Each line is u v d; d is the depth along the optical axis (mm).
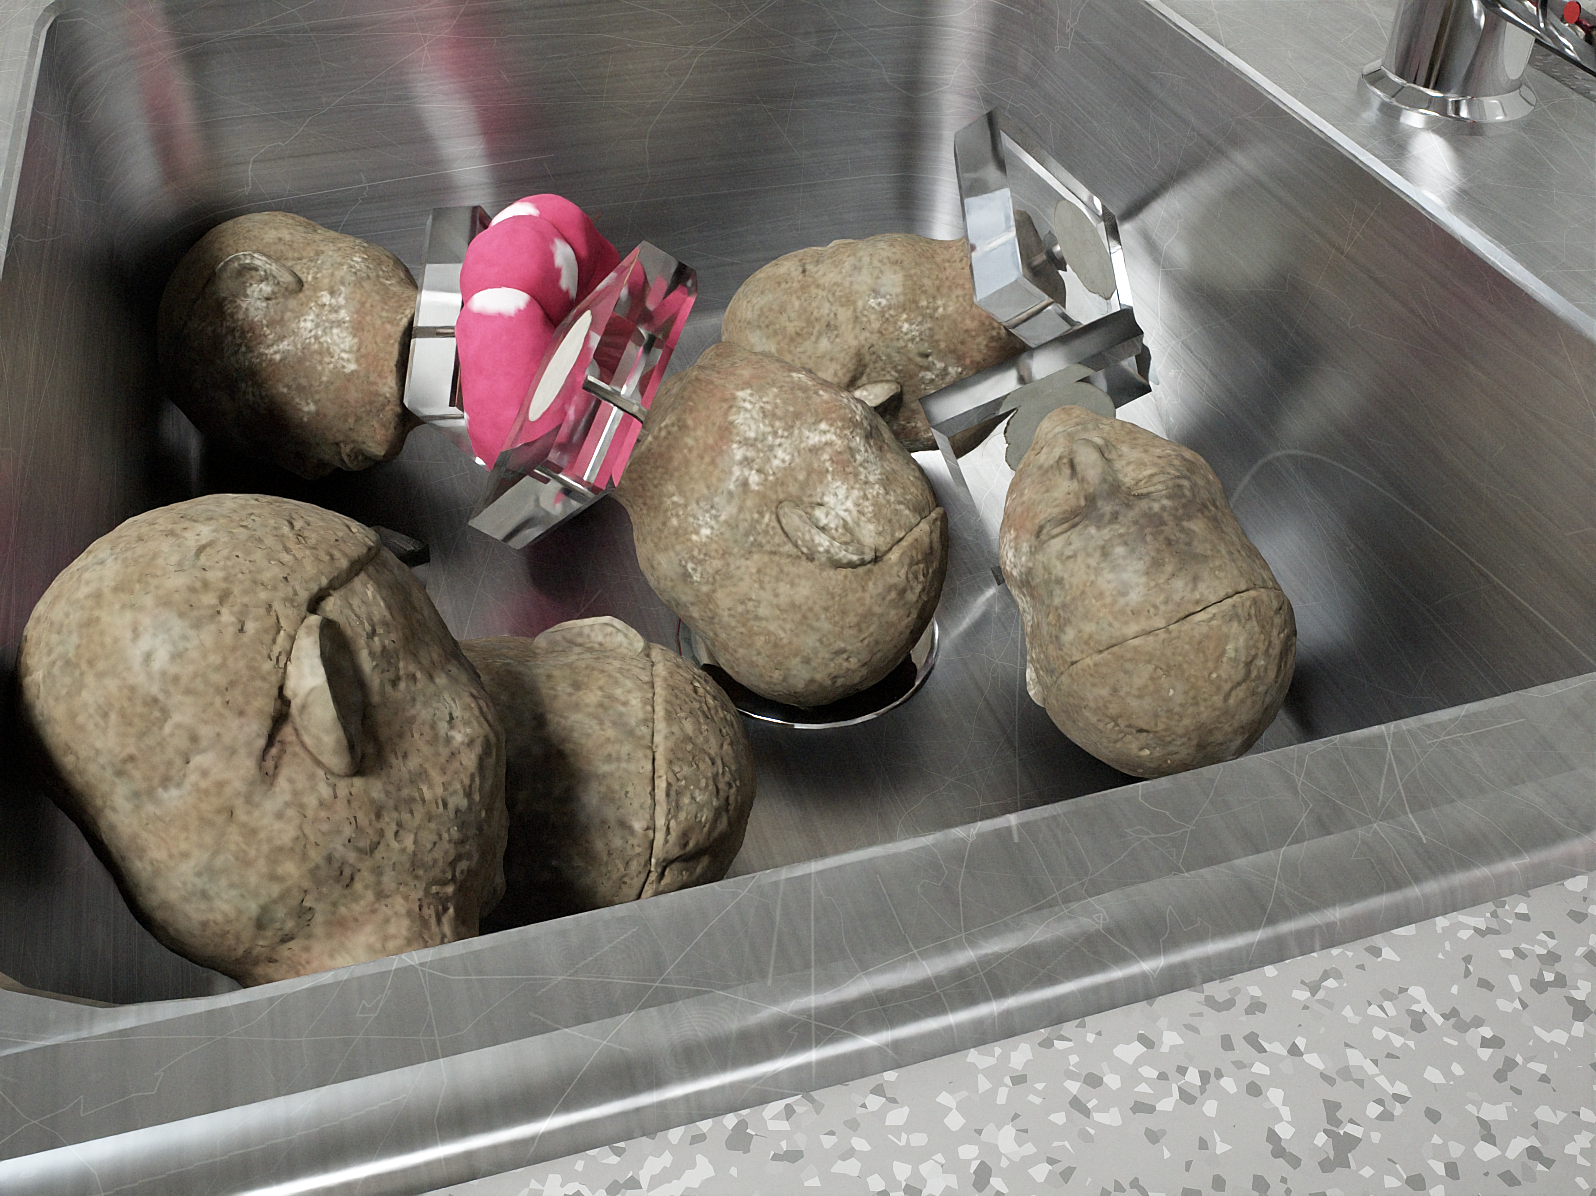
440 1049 213
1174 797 252
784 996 220
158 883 295
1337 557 482
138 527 311
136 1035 213
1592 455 378
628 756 385
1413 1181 203
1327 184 462
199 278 564
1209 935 229
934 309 544
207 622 295
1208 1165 204
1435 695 445
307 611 306
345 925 307
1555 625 397
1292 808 250
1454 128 457
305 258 571
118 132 562
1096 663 437
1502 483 409
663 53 628
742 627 471
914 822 475
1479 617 424
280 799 299
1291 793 253
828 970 224
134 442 505
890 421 569
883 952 227
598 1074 209
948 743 501
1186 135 531
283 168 608
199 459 610
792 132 665
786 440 470
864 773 490
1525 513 402
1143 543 435
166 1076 208
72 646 293
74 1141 201
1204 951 227
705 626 477
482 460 540
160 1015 216
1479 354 411
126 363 523
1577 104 476
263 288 562
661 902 234
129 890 300
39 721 295
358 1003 218
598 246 563
